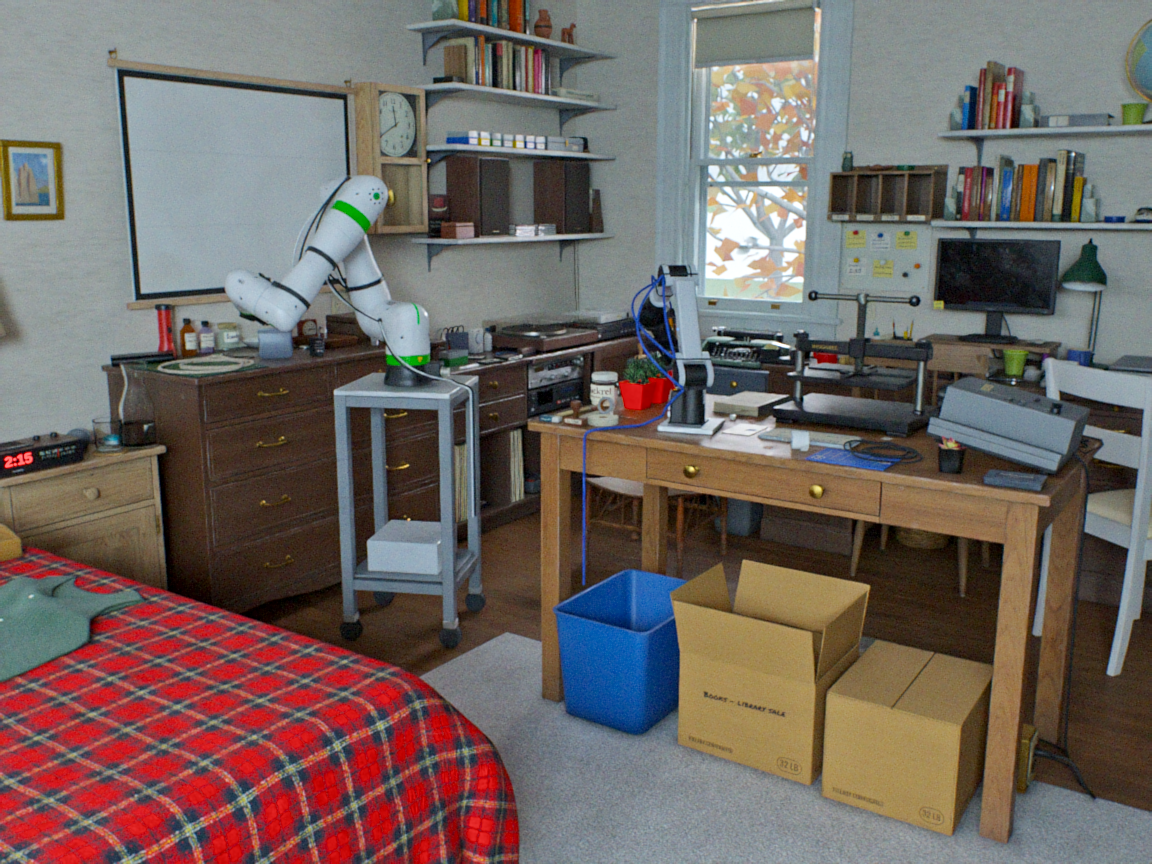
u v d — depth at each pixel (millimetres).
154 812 1416
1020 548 2215
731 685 2646
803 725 2551
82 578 2287
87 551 3046
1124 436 3092
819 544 4318
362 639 3434
